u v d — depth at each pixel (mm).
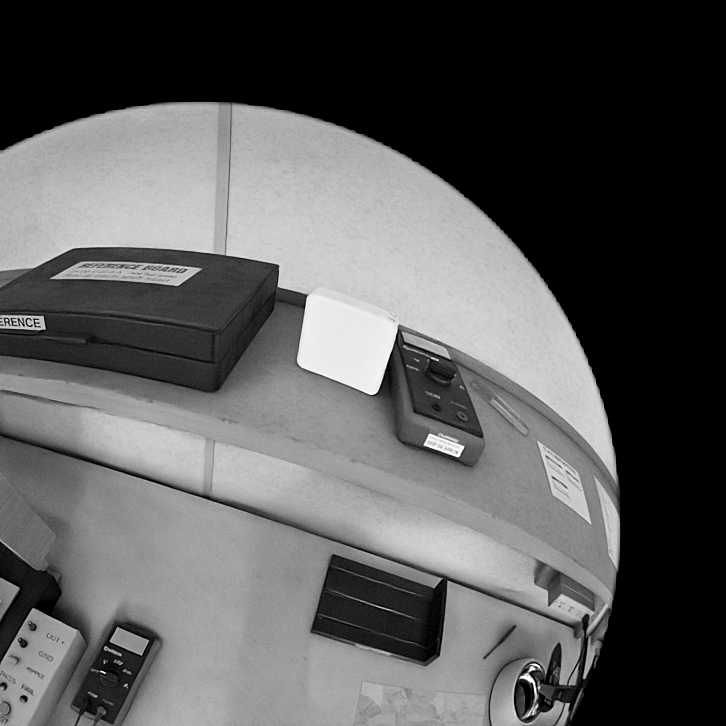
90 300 318
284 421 317
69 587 740
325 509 789
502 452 317
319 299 302
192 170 378
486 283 334
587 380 289
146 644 644
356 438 310
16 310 327
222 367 321
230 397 333
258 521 838
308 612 721
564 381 346
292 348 388
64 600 724
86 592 735
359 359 324
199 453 809
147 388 339
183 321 289
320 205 369
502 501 278
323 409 329
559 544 252
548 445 340
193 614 717
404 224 336
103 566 769
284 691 635
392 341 294
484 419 347
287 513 841
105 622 703
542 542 254
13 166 376
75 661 636
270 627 704
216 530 823
